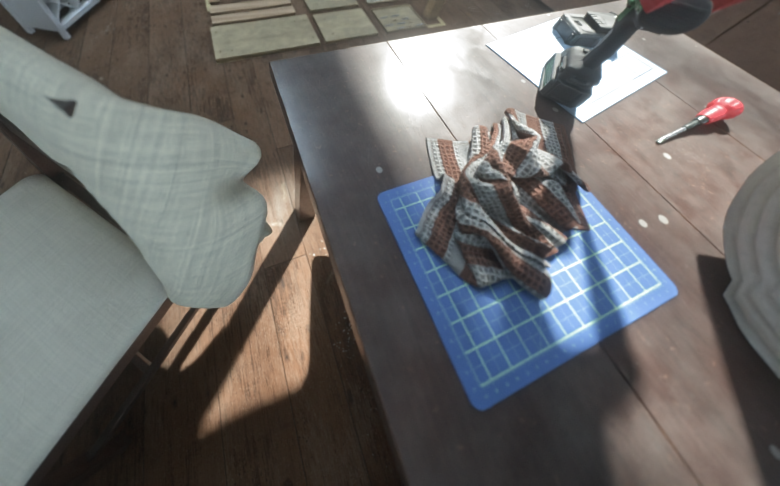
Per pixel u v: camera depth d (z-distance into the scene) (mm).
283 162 1206
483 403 269
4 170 1100
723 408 281
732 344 314
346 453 730
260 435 738
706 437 268
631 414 273
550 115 496
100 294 502
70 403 431
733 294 339
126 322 489
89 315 484
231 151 351
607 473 249
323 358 838
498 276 323
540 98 519
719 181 440
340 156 417
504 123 451
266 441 732
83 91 241
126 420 736
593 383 285
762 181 344
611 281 341
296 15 1834
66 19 1534
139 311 501
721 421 275
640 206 405
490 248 341
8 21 1599
